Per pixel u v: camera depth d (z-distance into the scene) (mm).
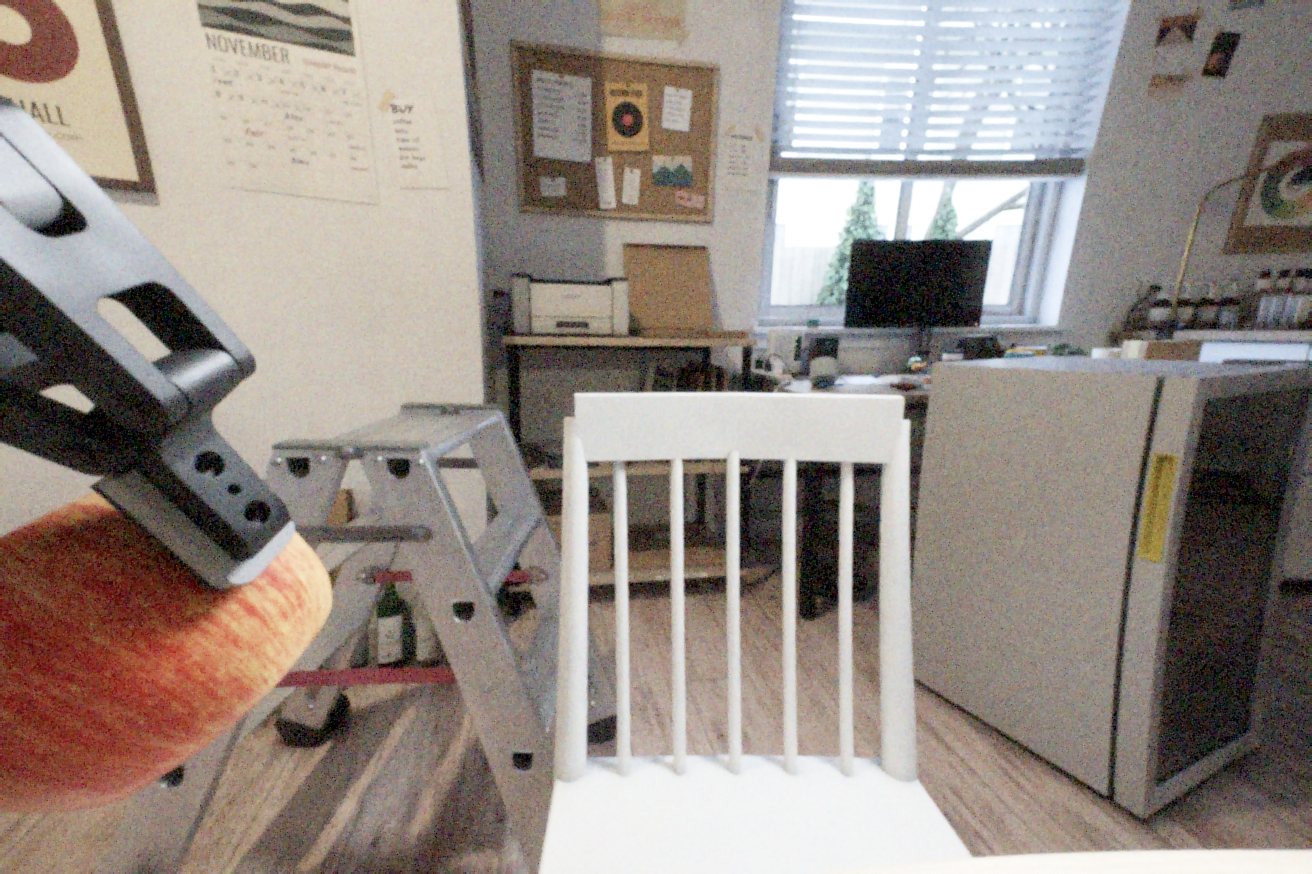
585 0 2119
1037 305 2762
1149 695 1237
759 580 2208
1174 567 1210
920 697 1593
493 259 2198
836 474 2535
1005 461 1388
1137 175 2617
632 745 1383
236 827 1228
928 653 1597
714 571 2038
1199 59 2572
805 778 694
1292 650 1980
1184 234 2704
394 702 1538
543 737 962
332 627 1322
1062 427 1294
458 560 907
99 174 1416
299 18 1432
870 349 2546
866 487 2661
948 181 2541
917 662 1626
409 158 1511
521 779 966
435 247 1556
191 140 1437
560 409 2341
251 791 1304
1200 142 2638
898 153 2473
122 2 1386
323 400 1572
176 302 138
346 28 1450
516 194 2175
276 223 1488
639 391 2388
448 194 1541
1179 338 2475
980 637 1479
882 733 713
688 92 2216
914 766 699
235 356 144
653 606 1996
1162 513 1195
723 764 707
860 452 690
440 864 1126
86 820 1279
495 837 1170
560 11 2110
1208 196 2432
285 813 1247
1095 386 1245
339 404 1581
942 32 2419
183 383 132
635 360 2363
